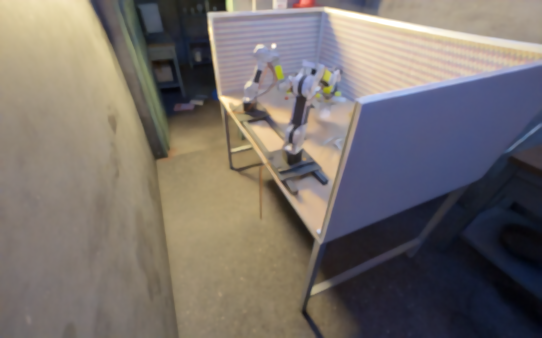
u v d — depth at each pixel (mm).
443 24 1834
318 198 1053
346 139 607
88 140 783
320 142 1397
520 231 1536
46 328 391
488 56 1033
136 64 1928
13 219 383
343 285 1525
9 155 414
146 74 2116
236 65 1843
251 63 1881
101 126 964
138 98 2088
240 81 1934
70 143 648
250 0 1988
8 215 376
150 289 1013
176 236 1794
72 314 462
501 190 1290
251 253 1691
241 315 1389
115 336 606
